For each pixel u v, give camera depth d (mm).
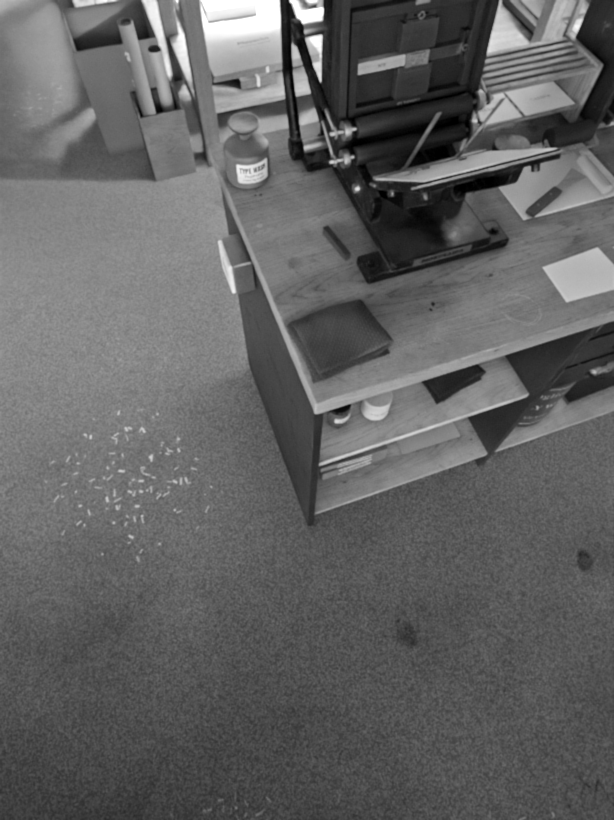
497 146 1089
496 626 1530
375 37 843
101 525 1661
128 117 2348
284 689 1452
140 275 2138
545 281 992
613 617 1543
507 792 1346
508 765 1373
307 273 997
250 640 1509
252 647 1500
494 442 1603
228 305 2070
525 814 1326
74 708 1428
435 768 1369
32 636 1511
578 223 1063
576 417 1727
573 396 1761
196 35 1958
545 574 1599
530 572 1601
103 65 2139
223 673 1469
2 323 2023
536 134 1192
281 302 965
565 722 1419
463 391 1355
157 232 2250
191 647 1499
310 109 2649
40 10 3066
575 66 1107
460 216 1014
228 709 1429
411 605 1555
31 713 1422
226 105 2307
